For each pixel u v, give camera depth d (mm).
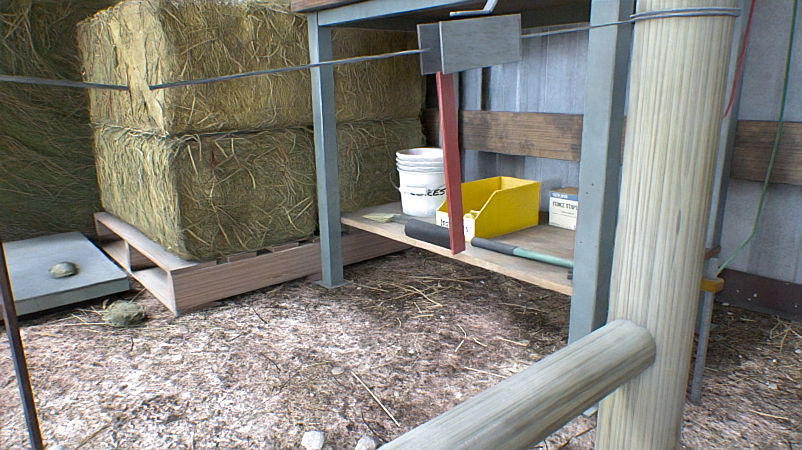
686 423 1017
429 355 1288
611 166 947
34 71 2054
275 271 1710
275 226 1698
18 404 1122
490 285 1718
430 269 1875
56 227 2195
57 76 2099
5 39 1981
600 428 872
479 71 2180
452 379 1183
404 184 1697
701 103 685
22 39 2017
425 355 1289
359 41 1751
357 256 1908
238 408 1093
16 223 2117
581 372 663
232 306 1581
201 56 1446
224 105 1511
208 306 1589
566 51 1836
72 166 2194
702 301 1361
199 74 1457
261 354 1309
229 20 1476
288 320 1494
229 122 1539
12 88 2022
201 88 1467
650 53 694
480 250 1344
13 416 1081
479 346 1327
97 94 1955
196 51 1442
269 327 1454
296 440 991
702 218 730
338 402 1107
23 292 1533
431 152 1807
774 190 1445
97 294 1604
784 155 1244
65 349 1354
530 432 588
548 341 1345
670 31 672
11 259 1832
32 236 2170
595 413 1053
